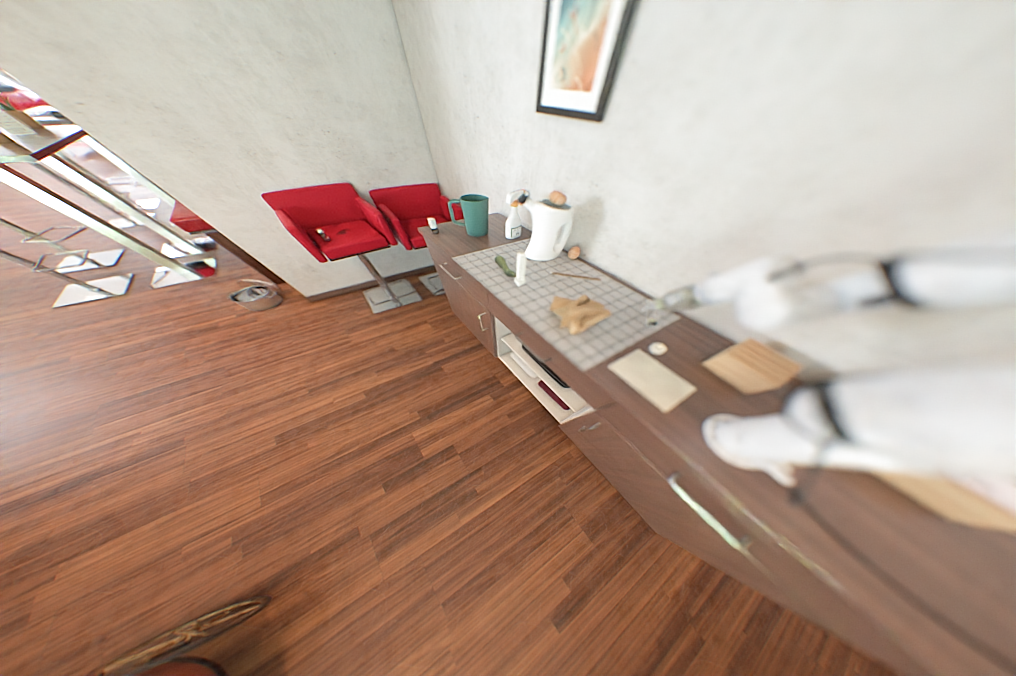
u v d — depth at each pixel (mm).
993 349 371
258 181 1206
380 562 911
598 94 577
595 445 897
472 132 1050
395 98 1207
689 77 455
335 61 1026
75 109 837
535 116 761
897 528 395
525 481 1110
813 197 422
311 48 971
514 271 872
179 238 2271
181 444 1165
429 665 757
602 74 548
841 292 344
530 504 1051
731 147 465
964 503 377
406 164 1463
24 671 724
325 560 909
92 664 736
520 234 1061
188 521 972
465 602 849
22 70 748
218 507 1006
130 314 1740
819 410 266
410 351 1600
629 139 593
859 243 412
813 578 384
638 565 930
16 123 1454
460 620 821
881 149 349
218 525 967
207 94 939
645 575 912
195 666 634
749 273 370
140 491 1034
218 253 2332
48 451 1125
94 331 1622
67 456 1114
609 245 825
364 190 1465
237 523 973
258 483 1068
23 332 1595
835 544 378
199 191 1135
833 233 428
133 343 1565
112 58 799
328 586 864
